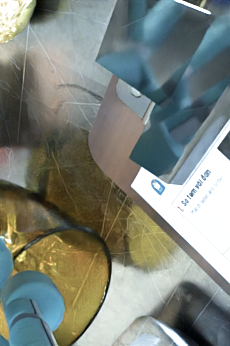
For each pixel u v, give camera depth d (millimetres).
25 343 171
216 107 174
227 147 189
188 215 222
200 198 212
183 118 185
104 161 243
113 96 216
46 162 282
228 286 230
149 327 265
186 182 213
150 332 267
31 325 183
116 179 244
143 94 185
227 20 152
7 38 222
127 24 167
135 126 216
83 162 259
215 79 167
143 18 163
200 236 224
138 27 166
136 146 206
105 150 238
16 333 182
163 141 197
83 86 229
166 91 180
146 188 232
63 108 247
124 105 214
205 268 235
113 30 171
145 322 265
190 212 220
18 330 182
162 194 226
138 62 176
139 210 249
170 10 158
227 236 213
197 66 167
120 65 180
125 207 255
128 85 204
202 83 171
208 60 164
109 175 246
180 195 219
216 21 154
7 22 209
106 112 224
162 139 196
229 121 182
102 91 223
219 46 159
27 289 211
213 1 150
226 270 224
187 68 170
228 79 165
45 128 266
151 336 283
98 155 244
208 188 206
